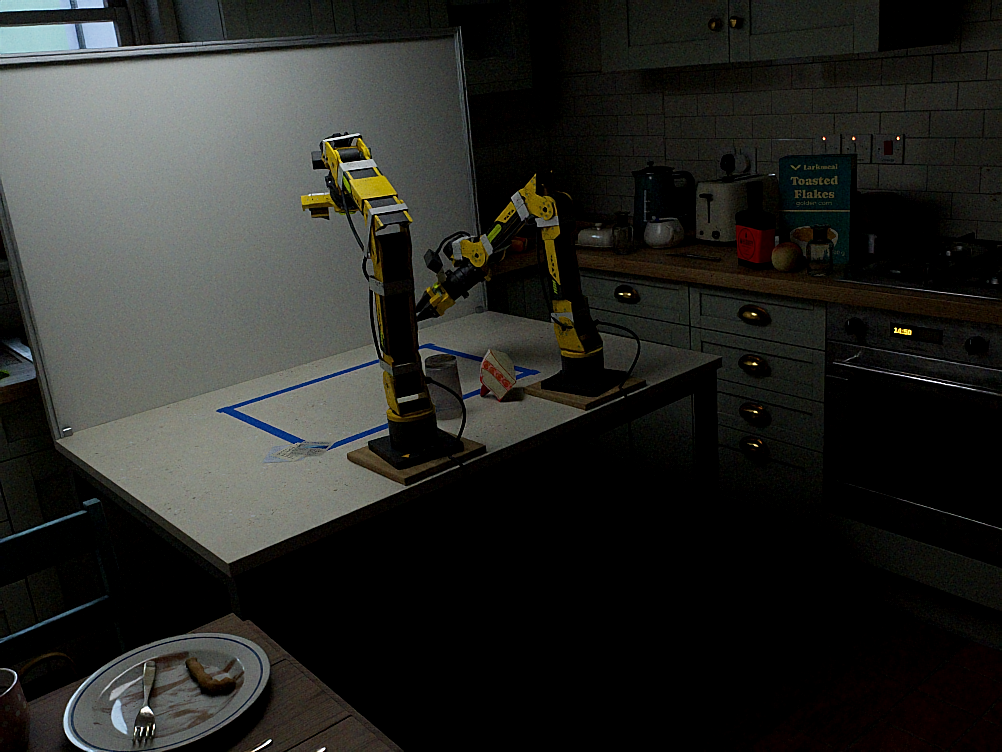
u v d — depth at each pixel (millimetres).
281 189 2437
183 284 2312
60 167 2085
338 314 2613
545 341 2566
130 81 2150
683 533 3142
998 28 2504
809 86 2961
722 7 2751
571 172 3864
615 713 2315
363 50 2521
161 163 2227
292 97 2413
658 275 2822
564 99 3786
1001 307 2082
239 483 1831
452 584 2962
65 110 2072
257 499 1752
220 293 2378
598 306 3111
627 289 2974
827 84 2913
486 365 2150
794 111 3023
